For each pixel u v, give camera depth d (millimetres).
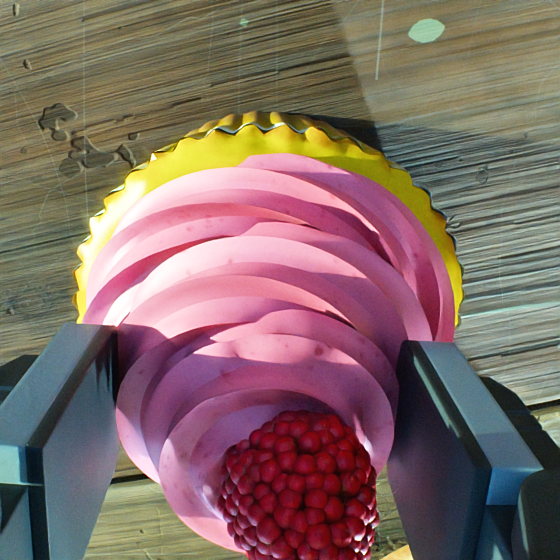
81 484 79
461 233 144
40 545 65
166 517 188
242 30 124
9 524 58
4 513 59
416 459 86
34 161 136
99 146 135
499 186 139
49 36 124
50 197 140
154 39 124
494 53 126
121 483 185
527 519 54
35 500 64
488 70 127
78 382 77
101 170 137
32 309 153
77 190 139
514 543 57
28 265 148
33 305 153
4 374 86
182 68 127
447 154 136
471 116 132
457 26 123
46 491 64
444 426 75
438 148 135
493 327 156
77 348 86
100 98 130
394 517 188
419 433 86
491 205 141
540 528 53
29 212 142
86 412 80
